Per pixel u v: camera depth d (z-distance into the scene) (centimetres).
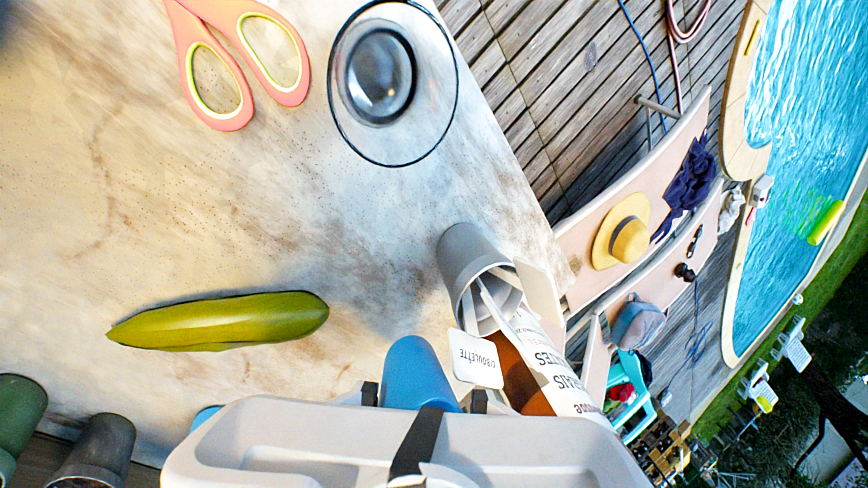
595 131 142.7
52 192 14.5
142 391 22.6
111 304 18.8
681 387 457.8
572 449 12.5
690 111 116.6
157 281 19.6
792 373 1114.1
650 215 132.2
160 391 23.3
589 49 121.0
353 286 26.5
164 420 24.7
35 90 12.3
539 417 14.9
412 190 24.6
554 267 36.3
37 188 14.1
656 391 398.4
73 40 12.3
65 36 12.1
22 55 11.6
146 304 19.9
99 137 14.7
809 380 911.4
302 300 22.0
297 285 24.3
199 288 21.1
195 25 14.2
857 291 1058.5
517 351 26.4
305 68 17.3
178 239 19.1
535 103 123.4
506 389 25.9
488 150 25.6
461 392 40.7
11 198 13.6
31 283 15.8
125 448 21.6
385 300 28.5
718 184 157.0
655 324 167.0
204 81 16.0
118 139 15.2
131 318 18.6
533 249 33.3
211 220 19.5
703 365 458.0
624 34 124.3
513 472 11.3
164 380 23.1
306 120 19.3
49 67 12.3
